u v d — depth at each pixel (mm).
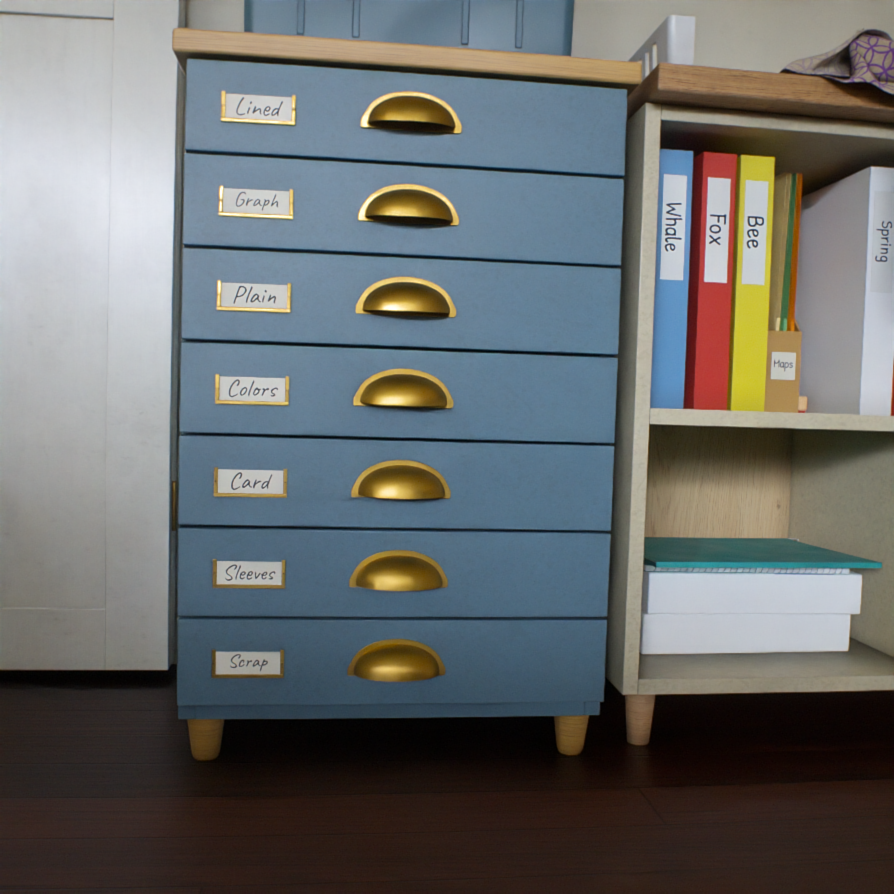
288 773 929
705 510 1381
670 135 1023
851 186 1088
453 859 762
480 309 929
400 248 915
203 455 904
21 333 1180
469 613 946
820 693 1246
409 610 938
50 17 1161
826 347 1141
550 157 928
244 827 807
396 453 927
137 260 1186
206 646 916
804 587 1116
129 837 779
